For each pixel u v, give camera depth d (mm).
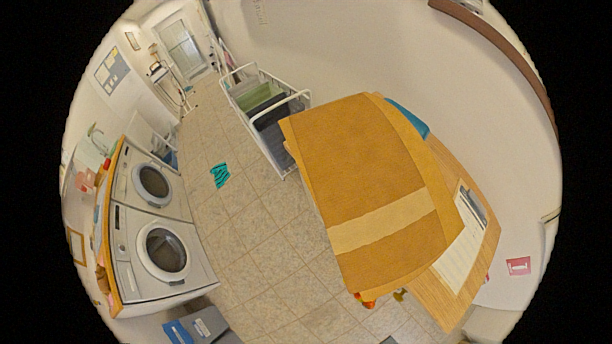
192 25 1256
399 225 199
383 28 200
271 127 695
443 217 198
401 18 147
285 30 438
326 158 263
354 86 433
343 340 637
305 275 889
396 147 246
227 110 1679
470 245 168
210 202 1152
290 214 1077
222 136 1473
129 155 545
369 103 288
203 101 1924
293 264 926
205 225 1065
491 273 194
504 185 143
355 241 207
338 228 218
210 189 1206
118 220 305
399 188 221
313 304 793
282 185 1175
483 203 200
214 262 932
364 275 189
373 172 240
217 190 1198
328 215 226
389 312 700
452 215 197
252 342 633
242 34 727
